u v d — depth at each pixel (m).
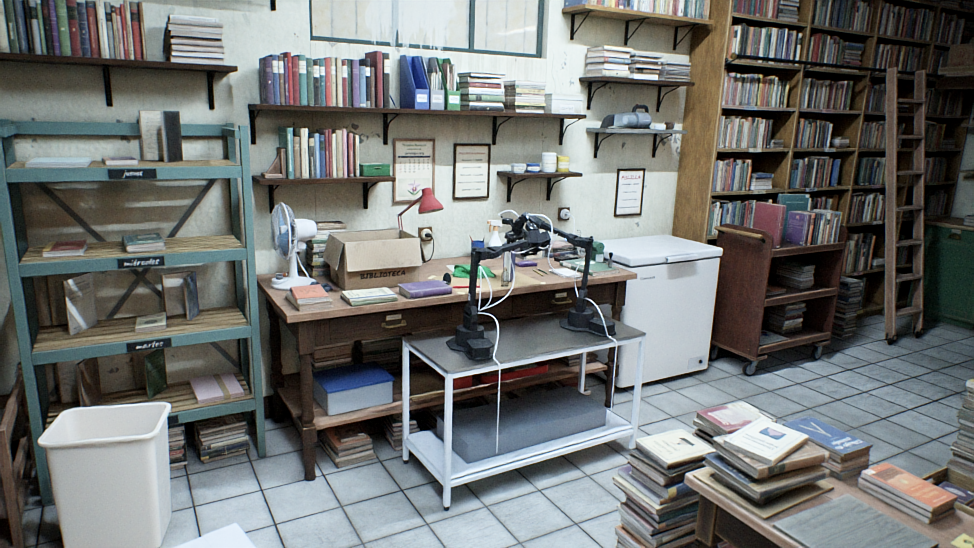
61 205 2.935
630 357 4.056
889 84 4.970
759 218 4.423
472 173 3.908
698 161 4.554
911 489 1.653
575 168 4.283
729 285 4.480
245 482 3.009
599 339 3.110
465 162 3.869
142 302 3.190
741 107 4.470
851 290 5.151
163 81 3.026
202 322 3.101
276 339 3.467
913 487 1.663
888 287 5.114
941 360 4.850
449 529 2.716
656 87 4.465
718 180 4.551
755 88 4.525
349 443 3.160
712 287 4.283
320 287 3.010
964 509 2.640
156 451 2.473
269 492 2.937
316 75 3.150
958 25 5.555
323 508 2.832
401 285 3.155
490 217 4.049
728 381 4.340
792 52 4.618
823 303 4.732
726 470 1.690
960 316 5.642
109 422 2.622
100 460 2.390
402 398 3.321
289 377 3.536
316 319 2.842
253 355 3.095
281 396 3.337
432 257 3.914
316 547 2.580
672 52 4.465
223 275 3.348
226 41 3.117
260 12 3.161
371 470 3.141
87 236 3.015
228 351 3.446
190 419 3.020
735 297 4.445
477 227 4.020
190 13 3.018
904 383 4.397
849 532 1.538
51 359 2.690
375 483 3.033
